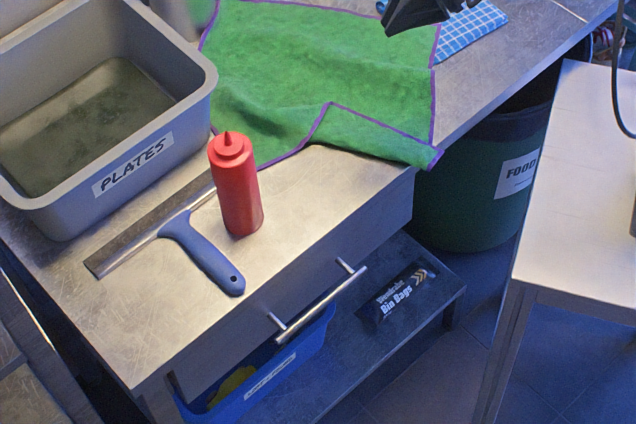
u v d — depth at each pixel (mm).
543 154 1399
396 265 1990
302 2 1475
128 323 1177
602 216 1333
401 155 1279
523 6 1443
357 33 1426
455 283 1958
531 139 1827
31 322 1019
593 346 2065
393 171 1284
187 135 1269
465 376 2043
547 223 1332
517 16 1432
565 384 2020
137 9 1304
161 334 1166
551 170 1382
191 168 1306
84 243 1247
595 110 1440
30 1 1343
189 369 1214
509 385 2026
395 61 1389
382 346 1888
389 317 1923
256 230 1240
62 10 1311
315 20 1446
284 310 1308
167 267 1219
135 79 1366
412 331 1902
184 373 1211
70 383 1159
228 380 1794
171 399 1253
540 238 1319
